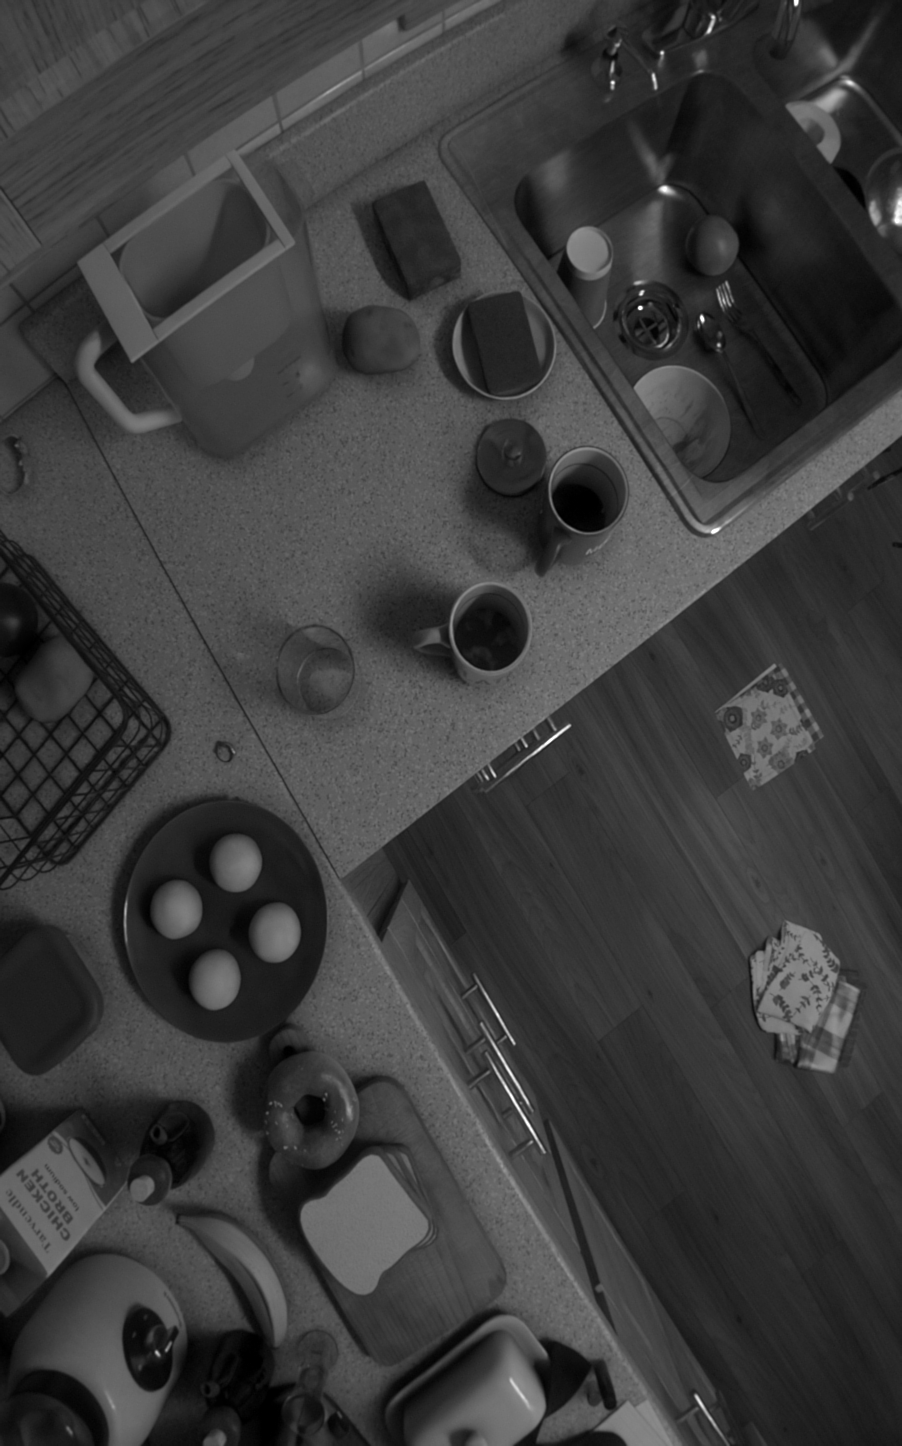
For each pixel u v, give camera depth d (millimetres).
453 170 844
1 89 260
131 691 719
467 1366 712
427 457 818
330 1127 710
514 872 1683
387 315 772
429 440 819
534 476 808
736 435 1016
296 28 317
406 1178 712
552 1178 1101
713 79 868
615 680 1720
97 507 813
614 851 1687
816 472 817
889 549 1746
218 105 328
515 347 797
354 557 808
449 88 812
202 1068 763
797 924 1673
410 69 755
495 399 823
